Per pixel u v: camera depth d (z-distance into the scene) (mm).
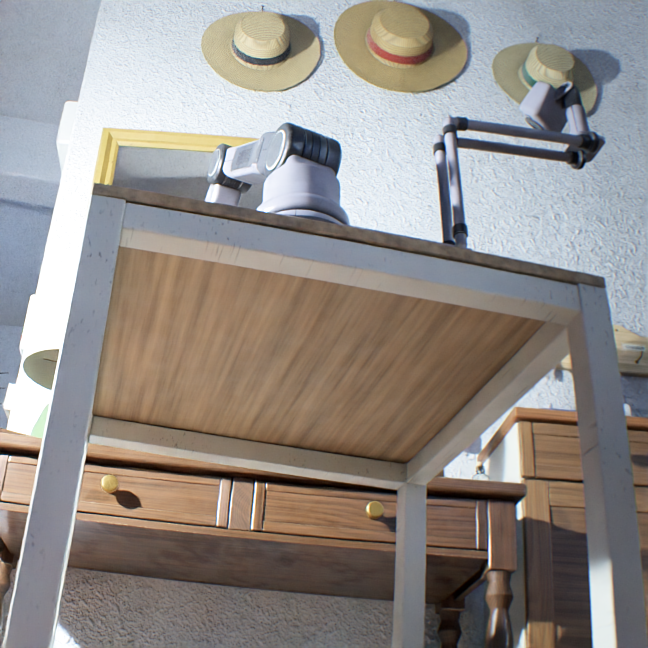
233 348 1158
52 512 761
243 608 1901
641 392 2045
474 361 1086
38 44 3987
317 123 2584
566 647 1516
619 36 2683
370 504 1552
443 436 1245
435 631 1822
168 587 1943
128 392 1320
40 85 4219
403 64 2649
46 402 2207
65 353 837
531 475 1694
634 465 1678
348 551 1570
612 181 2383
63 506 764
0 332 6302
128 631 1901
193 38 2816
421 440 1307
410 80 2634
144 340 1178
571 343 903
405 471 1377
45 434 796
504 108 2557
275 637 1860
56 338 1989
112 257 891
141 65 2772
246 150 1537
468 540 1527
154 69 2757
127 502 1640
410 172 2462
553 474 1690
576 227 2314
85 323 853
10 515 1682
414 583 1286
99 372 1279
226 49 2758
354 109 2601
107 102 2701
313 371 1176
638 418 1713
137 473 1665
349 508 1588
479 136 2509
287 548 1602
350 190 2448
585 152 1363
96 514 1642
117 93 2717
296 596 1901
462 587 1727
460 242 1215
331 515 1585
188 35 2825
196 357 1195
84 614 1930
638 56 2630
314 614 1876
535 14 2763
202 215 924
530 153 1380
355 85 2652
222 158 1658
